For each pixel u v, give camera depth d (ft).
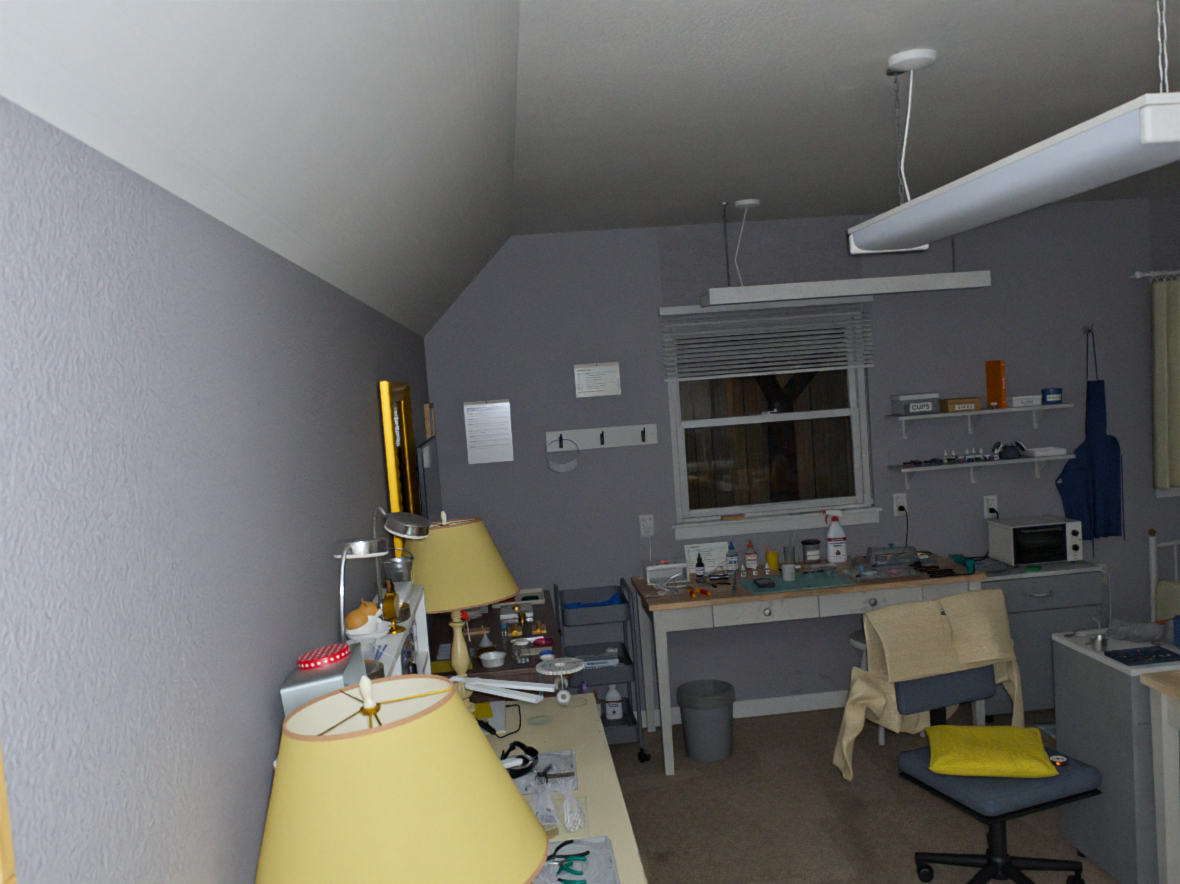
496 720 9.803
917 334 16.351
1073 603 15.289
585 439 15.917
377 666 5.565
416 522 6.902
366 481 8.335
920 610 10.880
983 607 11.063
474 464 15.845
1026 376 16.562
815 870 11.337
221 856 3.797
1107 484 16.624
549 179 11.513
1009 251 16.401
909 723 11.135
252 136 4.098
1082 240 16.500
